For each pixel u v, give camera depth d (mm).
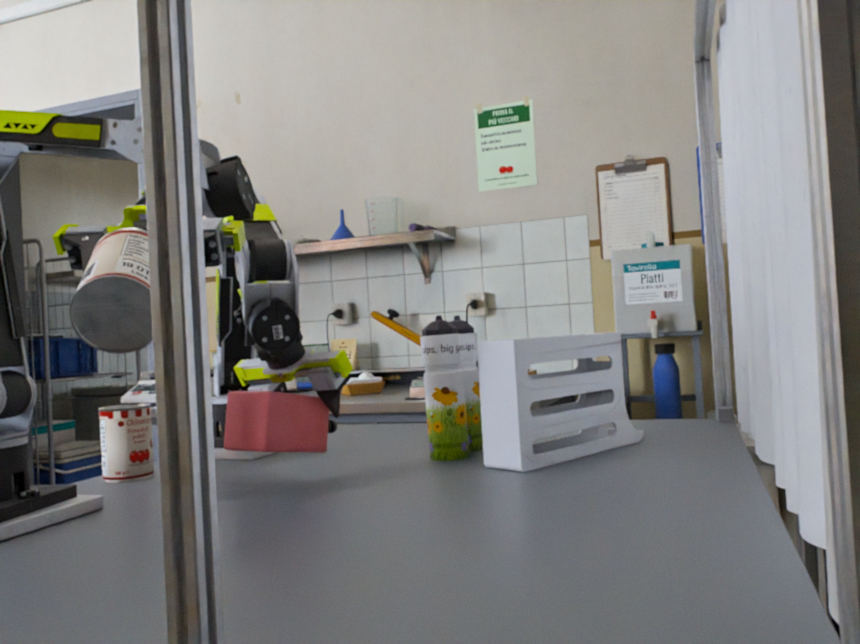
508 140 2607
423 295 2719
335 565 638
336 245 2573
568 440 1181
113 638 504
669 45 2421
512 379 1008
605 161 2492
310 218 2881
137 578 633
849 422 240
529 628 481
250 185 871
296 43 2902
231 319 1262
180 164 367
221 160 844
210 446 376
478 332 2647
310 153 2881
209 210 830
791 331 643
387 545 690
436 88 2701
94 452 4251
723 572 565
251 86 2974
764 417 976
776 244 724
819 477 608
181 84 377
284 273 986
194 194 376
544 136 2564
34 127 835
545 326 2563
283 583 598
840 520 258
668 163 2422
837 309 242
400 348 2751
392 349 2762
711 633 457
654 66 2438
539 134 2570
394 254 2759
